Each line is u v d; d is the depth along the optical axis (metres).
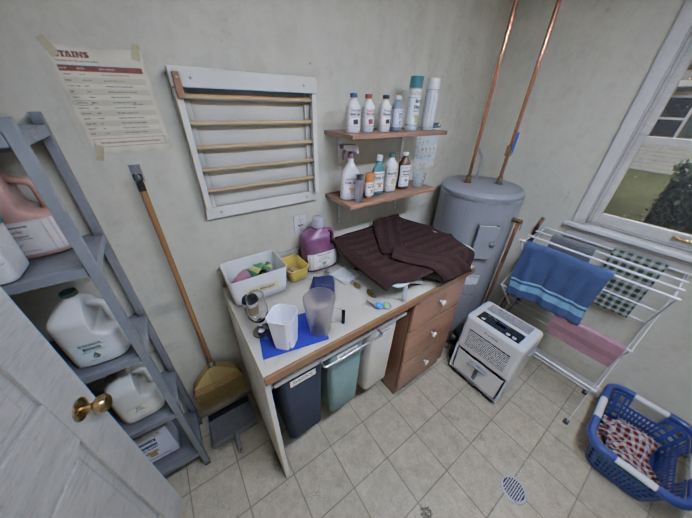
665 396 1.494
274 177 1.187
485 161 1.944
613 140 1.367
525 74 1.602
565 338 1.492
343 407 1.664
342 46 1.114
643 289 1.399
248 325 1.053
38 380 0.618
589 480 1.375
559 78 1.481
